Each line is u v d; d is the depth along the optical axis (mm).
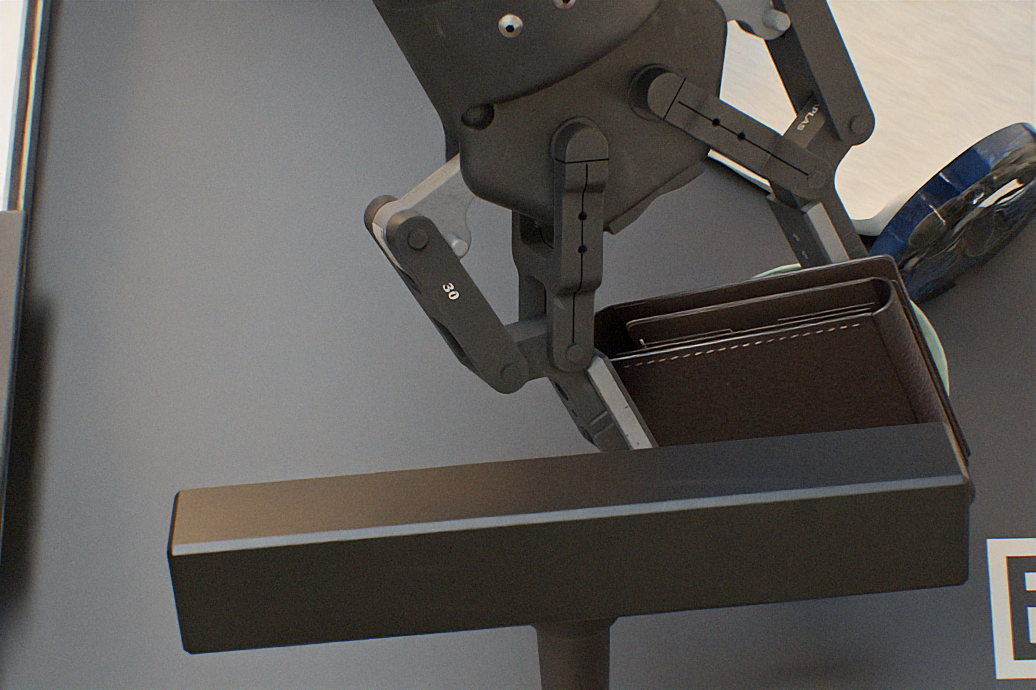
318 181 1000
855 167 989
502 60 638
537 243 699
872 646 925
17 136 973
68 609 940
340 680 927
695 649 927
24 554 948
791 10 685
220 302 982
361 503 546
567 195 669
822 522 540
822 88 696
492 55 637
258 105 1013
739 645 927
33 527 952
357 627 547
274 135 1008
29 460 961
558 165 668
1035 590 931
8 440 959
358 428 962
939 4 1006
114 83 1018
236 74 1018
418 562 540
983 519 941
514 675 926
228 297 983
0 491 909
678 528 539
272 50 1021
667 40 674
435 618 547
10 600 942
